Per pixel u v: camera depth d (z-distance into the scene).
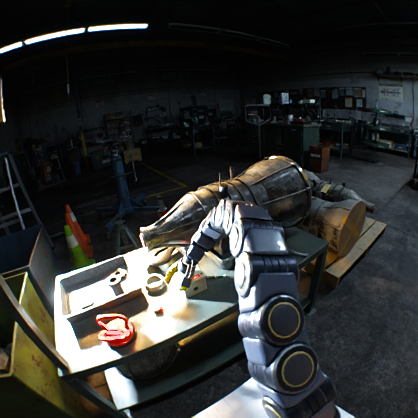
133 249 2.016
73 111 7.519
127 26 3.125
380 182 3.212
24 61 3.099
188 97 10.167
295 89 8.542
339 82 6.747
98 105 8.037
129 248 2.035
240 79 11.247
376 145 4.032
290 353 0.176
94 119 8.141
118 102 8.478
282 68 8.704
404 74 4.314
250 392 0.453
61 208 3.254
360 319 1.042
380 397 0.556
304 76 7.942
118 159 2.225
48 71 5.896
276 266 0.231
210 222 0.470
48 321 0.765
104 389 0.758
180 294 0.780
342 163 4.527
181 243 0.793
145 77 8.735
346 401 0.612
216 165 4.979
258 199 0.882
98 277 0.872
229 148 7.179
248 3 3.981
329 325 1.064
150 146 9.926
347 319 1.070
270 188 0.908
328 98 7.387
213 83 10.598
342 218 1.303
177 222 0.777
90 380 0.791
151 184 4.011
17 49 3.201
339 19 4.212
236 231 0.275
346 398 0.627
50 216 2.956
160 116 9.549
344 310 1.139
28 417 0.322
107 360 0.502
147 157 7.036
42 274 0.936
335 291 1.304
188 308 0.714
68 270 1.701
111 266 0.923
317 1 3.445
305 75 7.879
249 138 5.186
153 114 9.522
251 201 0.865
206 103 10.787
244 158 5.487
